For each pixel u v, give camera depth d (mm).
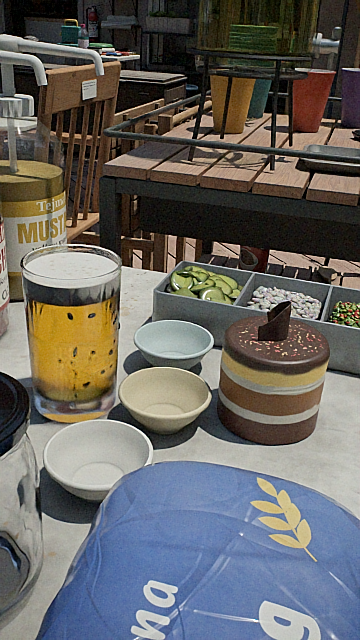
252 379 473
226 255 1698
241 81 1166
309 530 283
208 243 1688
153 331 611
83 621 238
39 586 362
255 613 238
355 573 273
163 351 611
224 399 504
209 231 1029
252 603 242
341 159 821
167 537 270
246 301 671
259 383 471
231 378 488
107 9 7024
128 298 734
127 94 4599
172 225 1044
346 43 3584
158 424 478
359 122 1365
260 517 284
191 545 266
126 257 1958
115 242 968
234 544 268
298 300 656
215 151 1056
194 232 1038
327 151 1060
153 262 1873
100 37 7173
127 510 294
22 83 4797
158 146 1070
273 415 480
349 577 268
